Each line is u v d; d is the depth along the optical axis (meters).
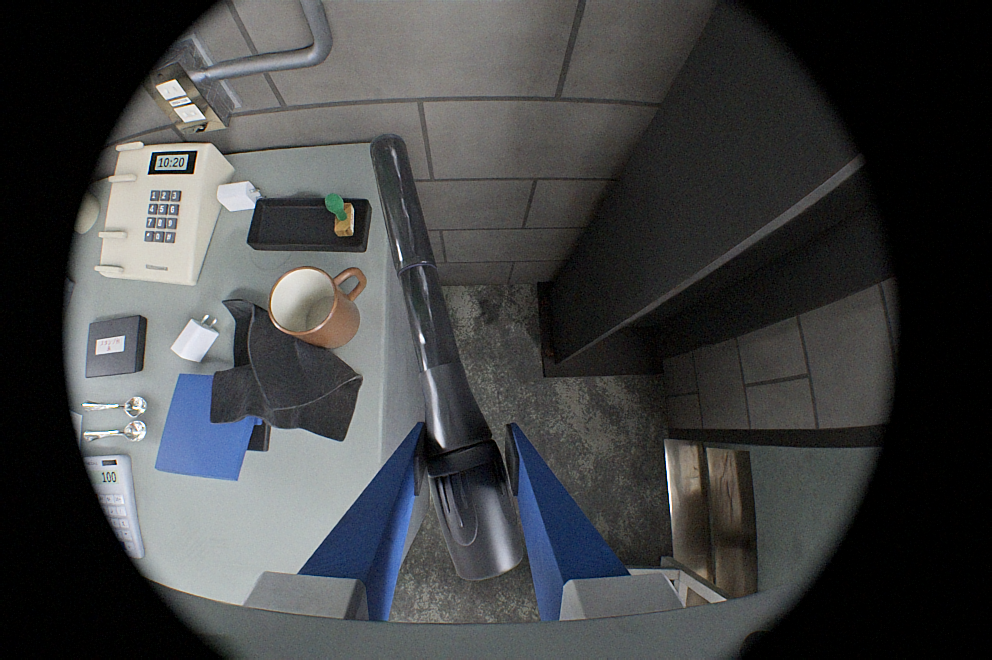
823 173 0.245
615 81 0.492
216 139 0.554
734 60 0.327
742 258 0.692
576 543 0.081
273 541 0.428
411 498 0.127
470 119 0.562
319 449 0.458
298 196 0.545
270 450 0.455
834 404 0.573
